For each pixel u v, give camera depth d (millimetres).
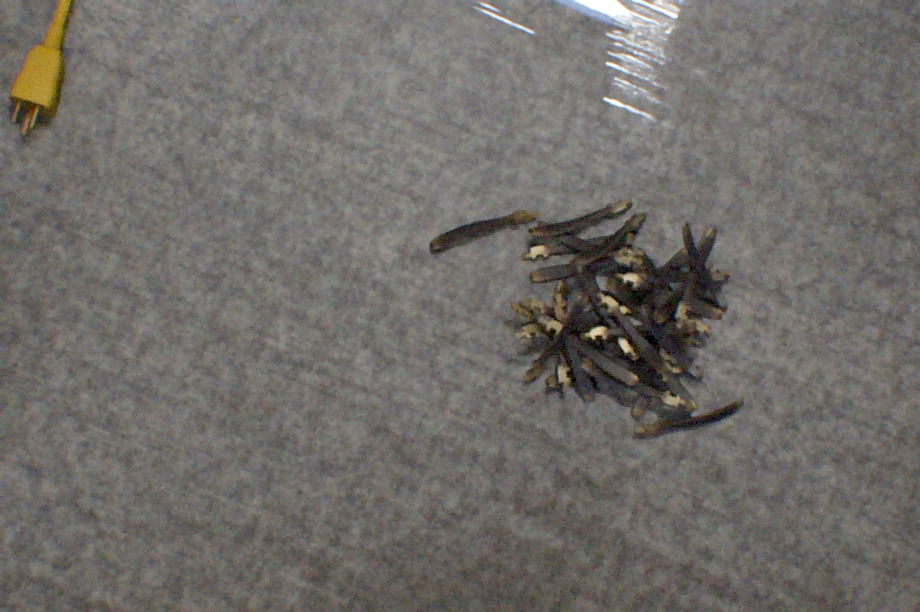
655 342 1505
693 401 1494
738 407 1504
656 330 1483
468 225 1510
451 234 1508
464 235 1506
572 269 1513
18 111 1486
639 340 1487
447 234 1509
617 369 1486
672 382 1499
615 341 1501
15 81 1485
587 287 1507
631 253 1505
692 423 1497
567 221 1519
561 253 1516
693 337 1511
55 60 1489
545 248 1514
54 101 1490
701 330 1501
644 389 1490
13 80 1487
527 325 1482
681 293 1501
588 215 1520
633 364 1501
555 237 1517
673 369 1504
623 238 1517
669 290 1506
